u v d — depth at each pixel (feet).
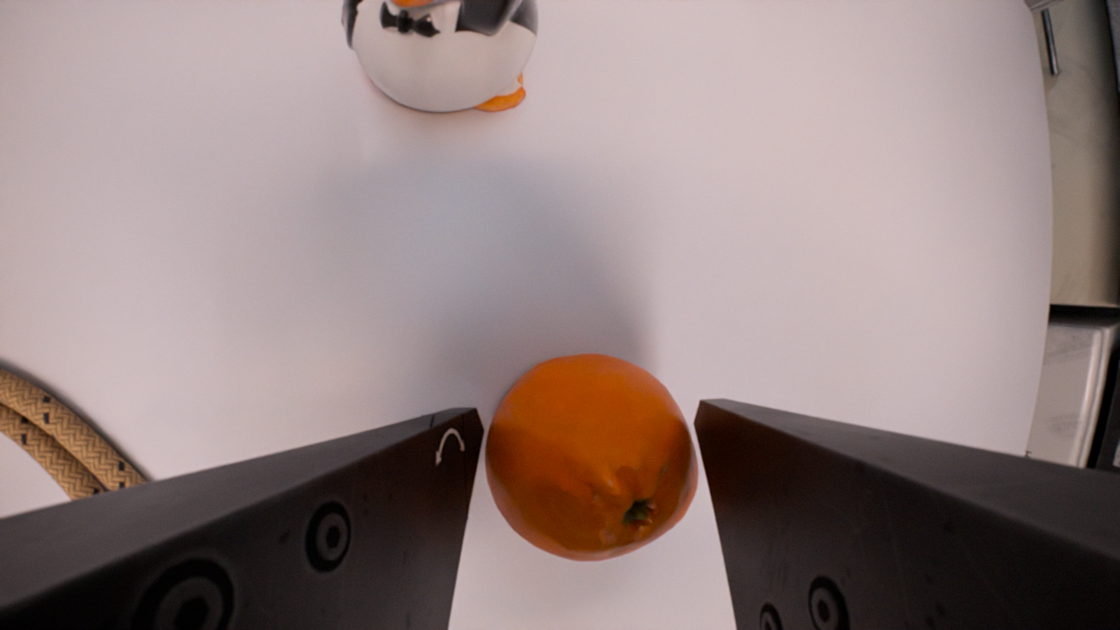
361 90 0.317
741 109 0.424
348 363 0.342
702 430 0.289
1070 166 1.095
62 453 0.240
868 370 0.536
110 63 0.234
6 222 0.217
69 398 0.254
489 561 0.396
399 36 0.206
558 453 0.250
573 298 0.391
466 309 0.366
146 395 0.283
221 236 0.296
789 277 0.463
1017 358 0.814
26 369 0.236
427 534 0.192
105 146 0.245
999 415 0.803
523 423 0.270
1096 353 0.997
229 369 0.309
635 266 0.404
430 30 0.197
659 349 0.421
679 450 0.265
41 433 0.231
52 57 0.212
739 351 0.450
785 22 0.436
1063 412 1.118
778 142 0.443
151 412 0.285
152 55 0.247
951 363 0.642
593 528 0.236
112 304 0.265
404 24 0.192
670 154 0.404
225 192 0.292
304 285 0.324
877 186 0.509
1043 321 0.895
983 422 0.757
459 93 0.259
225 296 0.302
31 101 0.211
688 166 0.410
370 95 0.320
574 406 0.265
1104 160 0.955
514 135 0.361
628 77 0.383
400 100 0.269
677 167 0.407
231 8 0.265
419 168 0.342
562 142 0.373
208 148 0.281
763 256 0.448
